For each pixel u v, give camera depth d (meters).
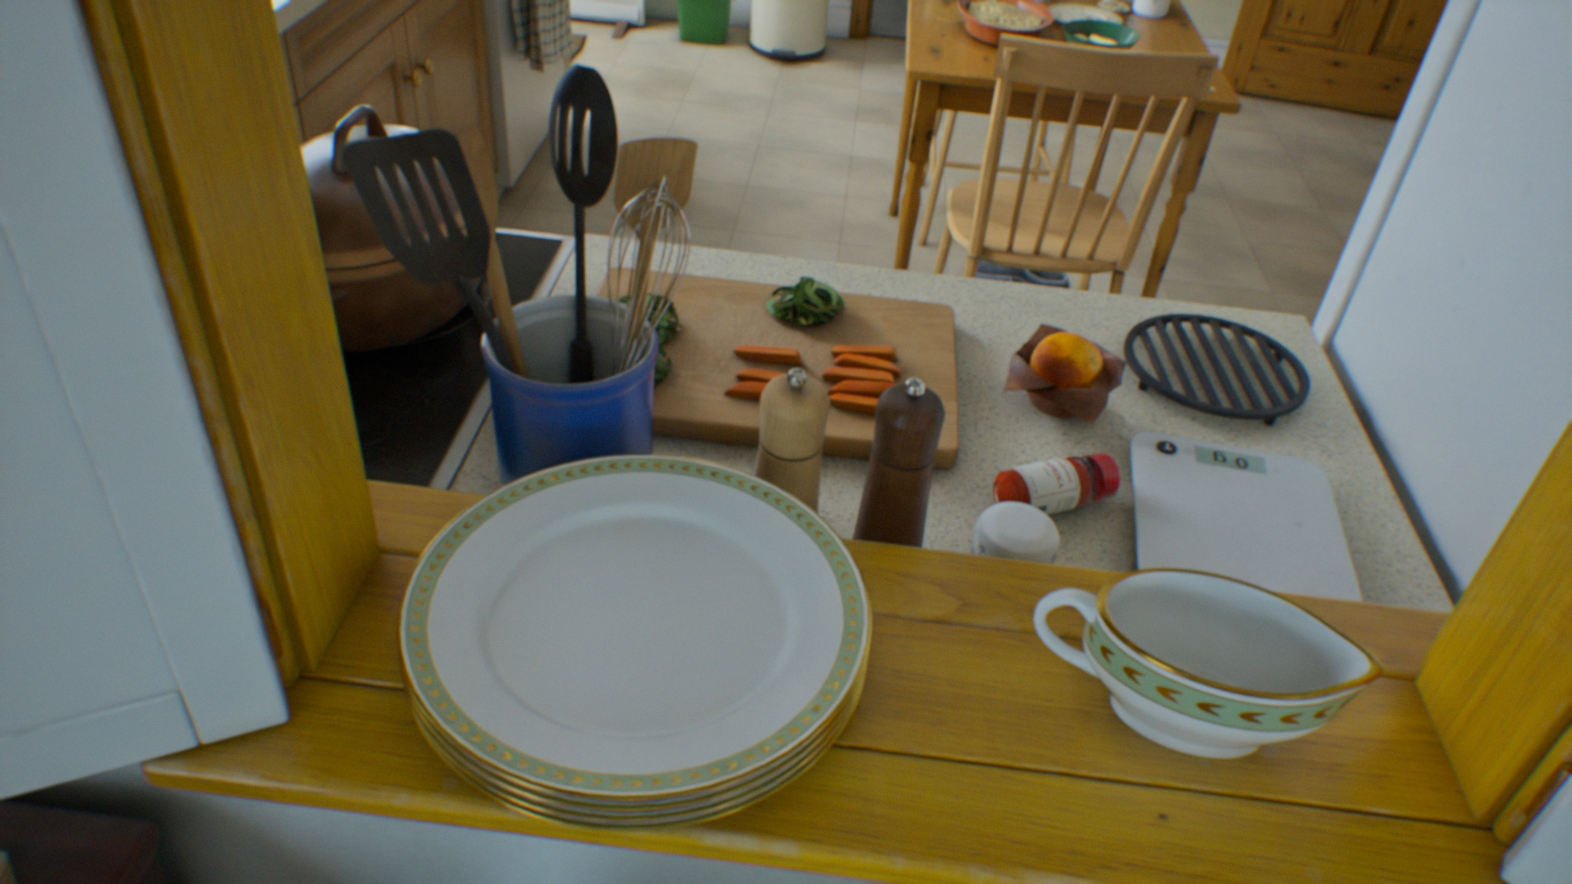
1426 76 1.093
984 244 2.327
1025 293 1.244
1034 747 0.656
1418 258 1.066
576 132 0.781
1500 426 0.905
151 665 0.570
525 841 0.746
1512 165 0.932
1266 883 0.598
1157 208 3.578
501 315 0.816
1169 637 0.695
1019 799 0.628
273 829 0.768
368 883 0.798
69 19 0.393
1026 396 1.087
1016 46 1.982
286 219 0.563
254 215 0.533
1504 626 0.632
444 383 1.043
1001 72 2.014
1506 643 0.628
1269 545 0.914
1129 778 0.645
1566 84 0.873
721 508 0.740
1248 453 1.010
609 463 0.759
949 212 2.440
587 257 1.235
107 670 0.561
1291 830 0.625
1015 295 1.239
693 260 1.247
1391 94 4.303
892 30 4.763
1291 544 0.917
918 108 2.316
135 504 0.511
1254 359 1.137
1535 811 0.594
